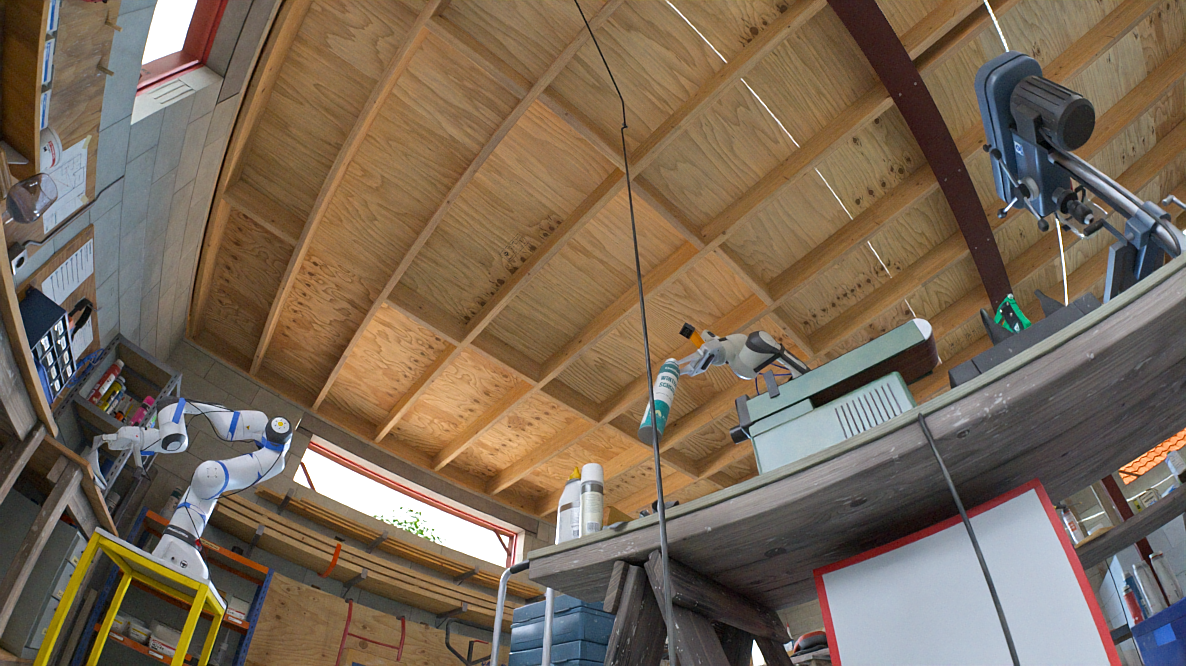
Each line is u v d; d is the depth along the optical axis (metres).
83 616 1.409
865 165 2.334
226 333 3.308
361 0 1.801
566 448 3.841
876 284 2.887
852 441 0.665
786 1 1.798
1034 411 0.540
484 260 2.851
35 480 1.118
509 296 2.792
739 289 2.961
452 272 2.913
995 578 0.522
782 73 2.041
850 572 0.688
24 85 0.535
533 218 2.653
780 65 2.014
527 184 2.509
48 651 0.578
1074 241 2.294
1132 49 1.518
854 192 2.453
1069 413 0.547
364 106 1.999
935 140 1.993
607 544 0.858
